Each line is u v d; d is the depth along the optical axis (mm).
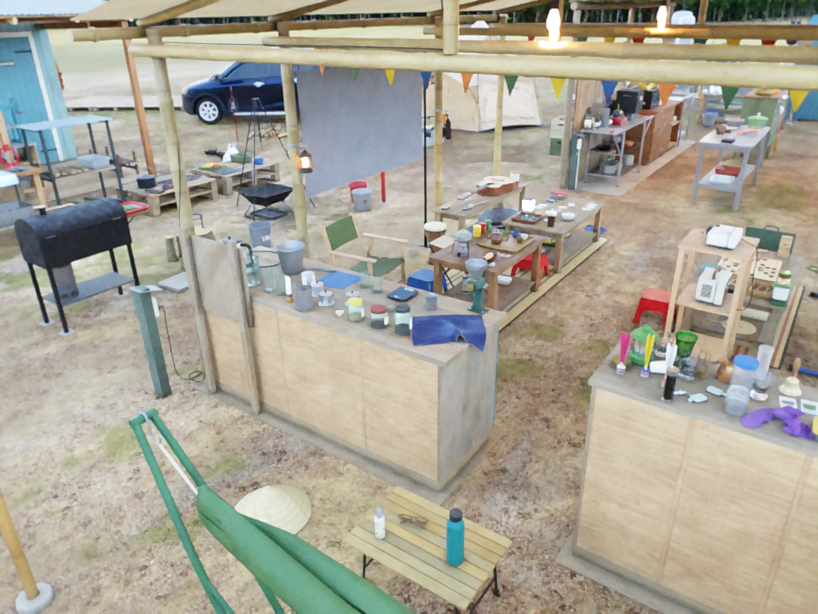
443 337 3314
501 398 4298
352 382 3559
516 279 5861
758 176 9688
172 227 7773
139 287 4071
